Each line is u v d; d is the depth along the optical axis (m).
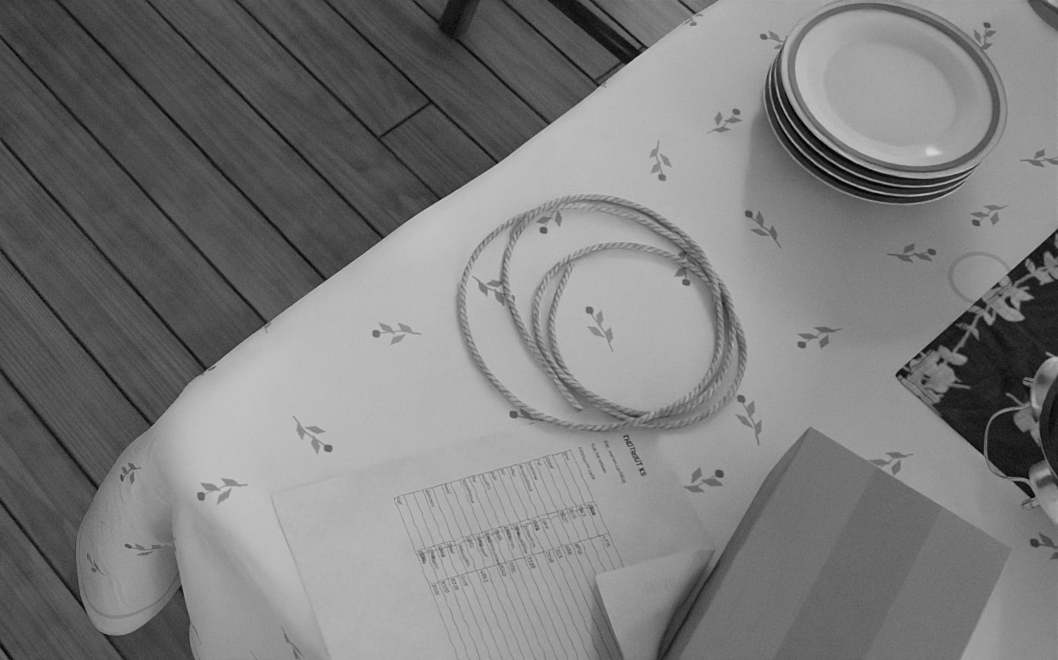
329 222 2.197
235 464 1.212
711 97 1.389
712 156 1.360
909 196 1.320
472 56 2.344
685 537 1.190
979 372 1.262
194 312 2.123
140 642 1.902
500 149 2.263
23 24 2.357
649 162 1.356
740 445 1.228
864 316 1.286
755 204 1.337
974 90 1.332
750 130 1.374
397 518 1.194
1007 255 1.317
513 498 1.203
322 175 2.236
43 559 1.951
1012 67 1.413
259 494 1.202
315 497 1.201
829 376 1.259
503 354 1.264
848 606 1.079
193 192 2.217
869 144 1.308
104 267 2.155
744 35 1.425
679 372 1.258
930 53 1.357
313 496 1.201
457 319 1.278
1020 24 1.438
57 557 1.952
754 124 1.377
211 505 1.195
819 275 1.304
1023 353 1.271
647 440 1.228
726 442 1.229
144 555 1.330
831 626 1.072
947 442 1.232
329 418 1.234
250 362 1.251
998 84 1.332
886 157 1.296
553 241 1.316
